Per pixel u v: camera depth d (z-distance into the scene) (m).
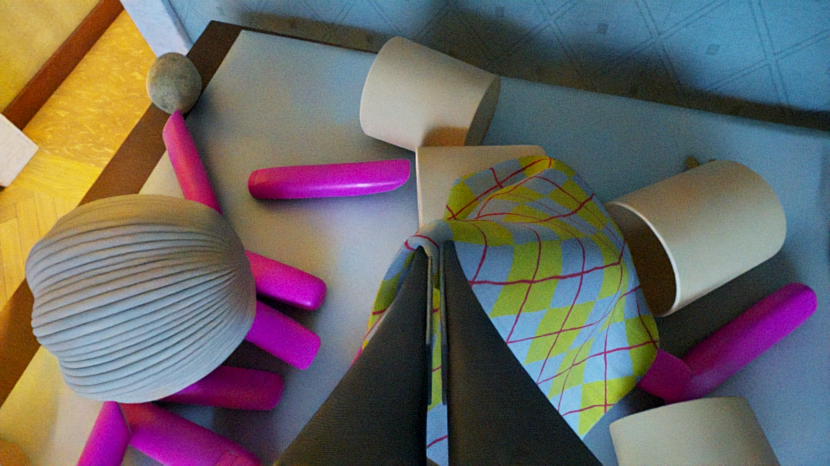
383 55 0.377
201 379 0.330
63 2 1.595
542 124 0.439
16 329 0.382
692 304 0.358
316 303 0.360
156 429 0.310
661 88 0.473
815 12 0.374
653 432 0.262
